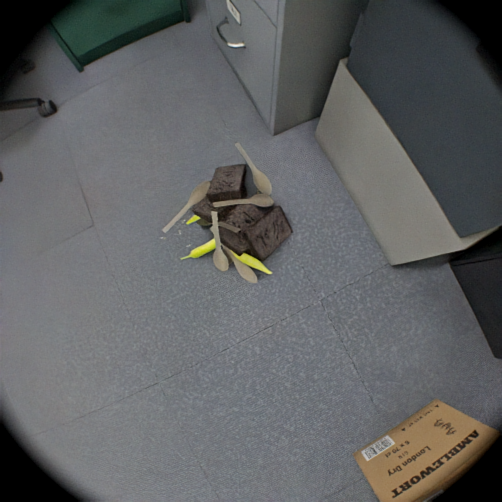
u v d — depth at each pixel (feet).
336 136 2.300
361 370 2.319
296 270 2.477
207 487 2.150
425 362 2.319
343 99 1.944
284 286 2.453
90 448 2.206
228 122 2.745
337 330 2.382
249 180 2.633
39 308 2.434
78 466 2.169
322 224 2.550
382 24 1.248
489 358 2.308
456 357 2.320
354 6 1.537
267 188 2.600
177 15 2.898
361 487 2.131
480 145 1.103
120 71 2.889
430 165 1.461
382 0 1.150
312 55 1.846
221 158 2.676
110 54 2.942
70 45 2.518
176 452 2.208
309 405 2.274
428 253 1.859
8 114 2.837
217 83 2.833
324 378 2.312
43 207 2.612
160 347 2.370
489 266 1.976
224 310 2.421
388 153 1.778
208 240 2.534
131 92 2.833
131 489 2.139
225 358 2.351
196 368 2.338
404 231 2.022
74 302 2.443
